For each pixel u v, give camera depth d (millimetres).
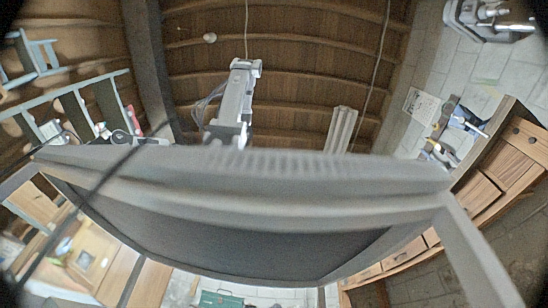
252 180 158
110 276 883
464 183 338
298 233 293
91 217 438
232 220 181
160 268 1143
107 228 524
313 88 1740
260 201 174
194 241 395
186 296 1098
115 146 191
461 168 341
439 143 844
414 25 874
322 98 1811
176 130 1830
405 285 891
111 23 741
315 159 179
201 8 1089
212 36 1167
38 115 410
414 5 819
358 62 1465
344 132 1454
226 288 1248
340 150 1638
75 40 525
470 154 305
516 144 160
